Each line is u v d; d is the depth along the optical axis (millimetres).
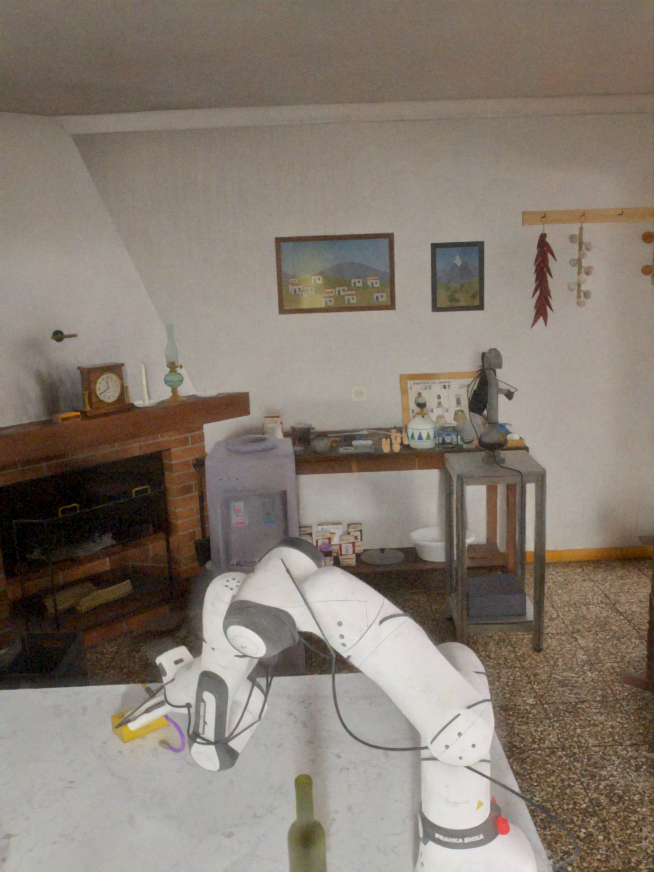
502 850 1288
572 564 4678
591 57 3360
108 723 1866
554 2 2614
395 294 4382
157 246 4324
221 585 1349
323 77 3542
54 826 1519
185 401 4235
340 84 3694
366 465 3989
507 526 4079
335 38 2933
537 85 3869
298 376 4481
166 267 4347
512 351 4471
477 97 4116
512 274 4384
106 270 4220
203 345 4437
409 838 1452
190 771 1675
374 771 1651
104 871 1398
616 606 4093
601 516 4676
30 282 3922
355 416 4531
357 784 1612
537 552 3555
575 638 3772
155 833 1491
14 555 4162
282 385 4490
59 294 4017
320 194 4281
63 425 3716
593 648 3665
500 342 4459
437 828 1275
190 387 4467
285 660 3495
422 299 4402
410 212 4307
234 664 1394
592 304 4423
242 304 4395
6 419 3738
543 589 3591
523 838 1340
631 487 4642
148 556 4102
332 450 4038
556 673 3459
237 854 1429
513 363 4485
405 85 3774
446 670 1214
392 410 4527
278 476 3323
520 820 1487
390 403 4518
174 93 3737
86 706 1944
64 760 1728
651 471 4624
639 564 4634
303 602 1232
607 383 4514
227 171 4250
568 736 2998
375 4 2565
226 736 1472
